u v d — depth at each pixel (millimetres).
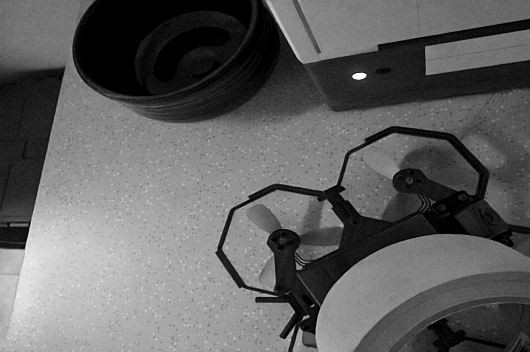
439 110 290
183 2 334
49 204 354
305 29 204
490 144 274
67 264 333
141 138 348
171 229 317
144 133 349
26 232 1257
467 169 274
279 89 327
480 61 236
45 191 359
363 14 194
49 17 868
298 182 302
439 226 240
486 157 273
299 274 229
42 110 1013
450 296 168
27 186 959
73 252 334
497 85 268
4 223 945
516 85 269
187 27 346
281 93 326
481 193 252
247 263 295
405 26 203
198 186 322
